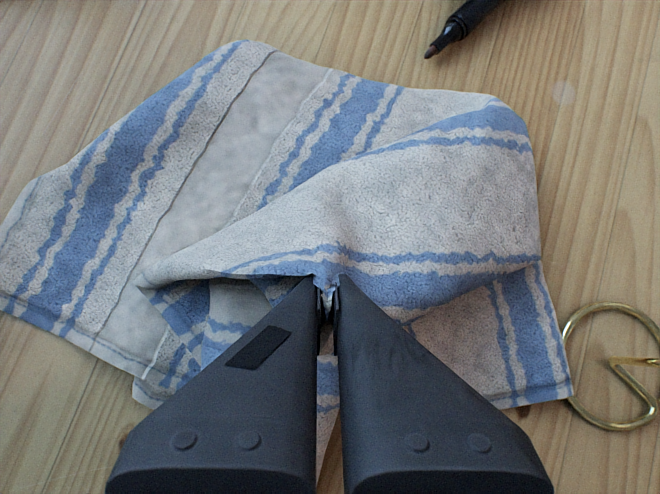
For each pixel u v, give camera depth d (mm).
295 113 215
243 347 119
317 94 219
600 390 234
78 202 208
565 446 227
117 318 204
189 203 210
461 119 204
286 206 188
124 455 90
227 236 189
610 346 238
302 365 115
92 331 204
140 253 208
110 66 229
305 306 140
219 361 115
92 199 208
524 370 223
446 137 198
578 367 234
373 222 186
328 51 245
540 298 229
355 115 220
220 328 193
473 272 190
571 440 228
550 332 225
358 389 109
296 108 215
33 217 209
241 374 110
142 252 208
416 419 98
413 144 196
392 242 183
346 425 105
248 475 87
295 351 119
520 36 260
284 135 212
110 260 210
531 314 227
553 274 240
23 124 219
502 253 199
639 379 237
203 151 211
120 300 206
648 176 256
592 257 245
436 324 220
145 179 209
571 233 245
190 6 239
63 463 199
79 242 211
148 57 232
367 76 245
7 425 199
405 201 187
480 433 95
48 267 209
